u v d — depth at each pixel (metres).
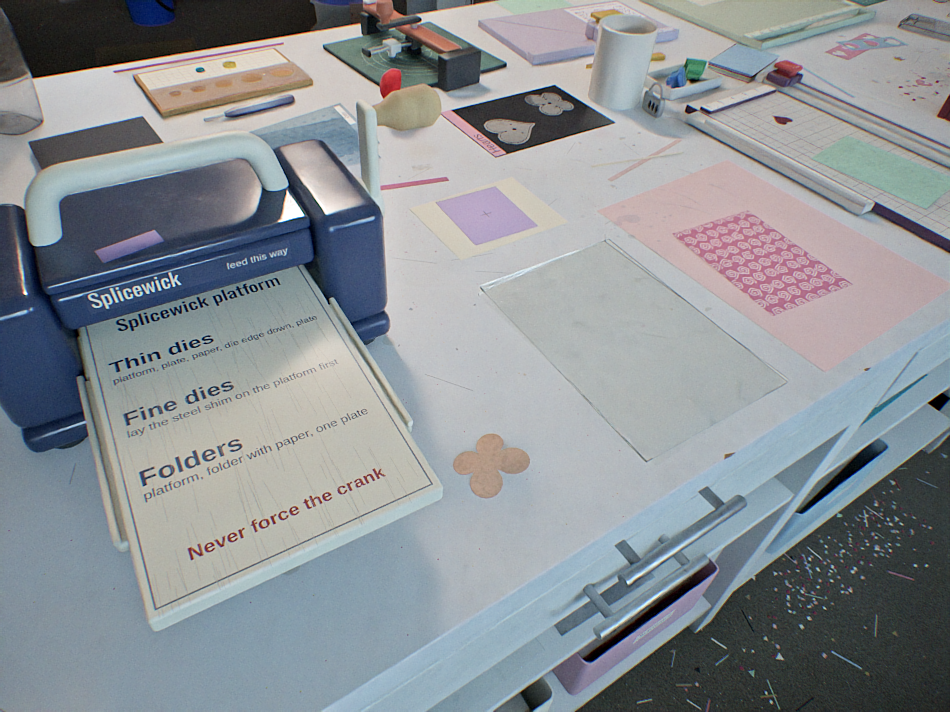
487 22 1.052
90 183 0.398
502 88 0.905
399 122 0.475
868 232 0.694
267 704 0.348
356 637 0.374
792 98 0.893
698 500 0.626
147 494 0.349
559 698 1.092
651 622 1.052
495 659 0.581
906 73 1.013
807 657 1.277
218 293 0.465
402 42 0.940
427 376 0.519
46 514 0.419
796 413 0.510
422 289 0.594
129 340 0.428
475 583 0.400
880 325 0.588
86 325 0.412
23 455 0.450
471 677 0.574
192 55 0.933
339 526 0.341
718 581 1.172
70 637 0.367
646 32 0.855
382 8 0.877
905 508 1.529
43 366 0.401
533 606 0.542
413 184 0.717
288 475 0.361
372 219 0.457
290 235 0.447
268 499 0.350
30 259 0.404
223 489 0.353
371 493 0.356
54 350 0.399
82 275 0.391
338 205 0.454
